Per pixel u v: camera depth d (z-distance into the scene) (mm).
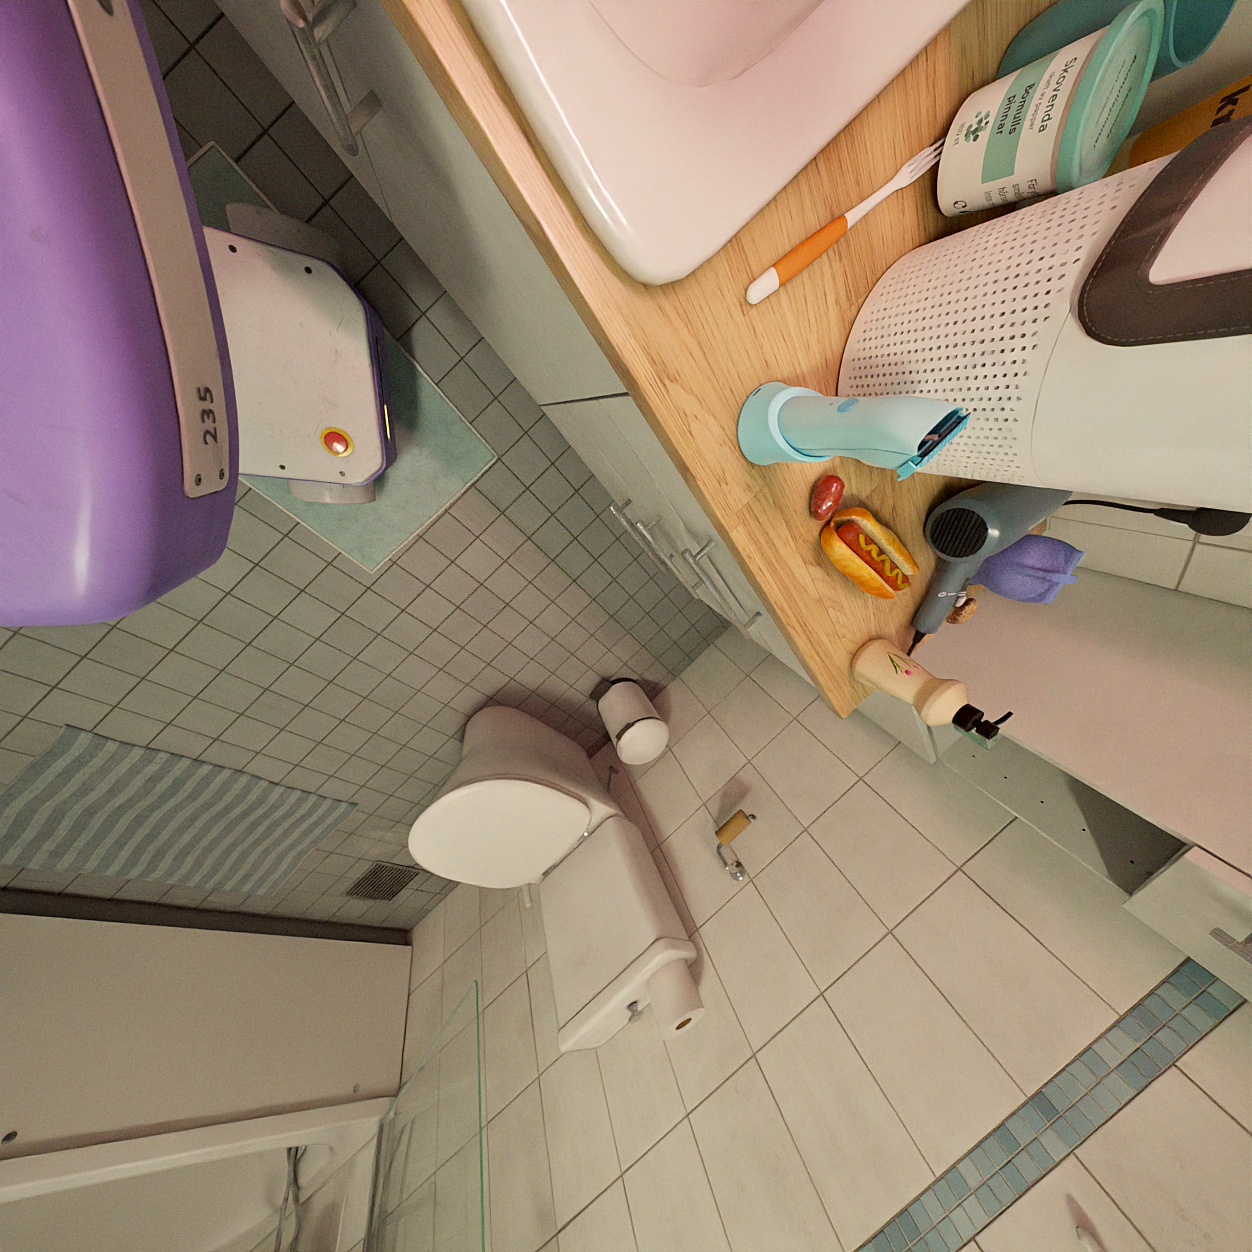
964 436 285
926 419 221
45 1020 900
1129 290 192
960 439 289
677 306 276
